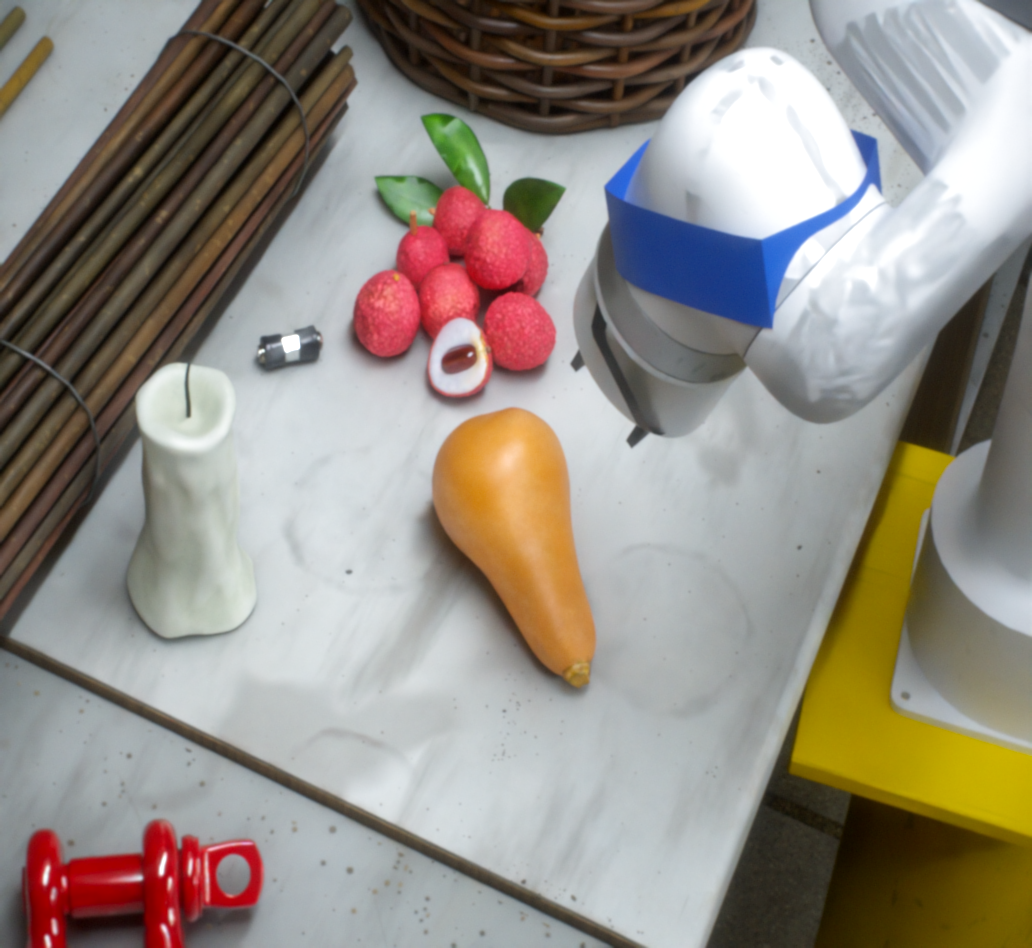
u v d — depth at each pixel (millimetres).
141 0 1422
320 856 1093
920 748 1301
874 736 1303
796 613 1187
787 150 902
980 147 897
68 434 1125
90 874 1037
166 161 1217
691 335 954
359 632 1161
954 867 1376
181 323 1198
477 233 1247
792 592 1195
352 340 1274
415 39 1371
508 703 1143
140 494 1201
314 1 1288
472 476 1146
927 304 903
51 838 1035
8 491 1095
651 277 944
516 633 1168
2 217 1308
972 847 1361
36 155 1339
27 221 1308
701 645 1171
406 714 1135
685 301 935
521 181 1303
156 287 1178
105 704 1133
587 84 1359
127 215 1180
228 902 1049
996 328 2429
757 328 915
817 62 1434
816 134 909
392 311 1243
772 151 900
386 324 1244
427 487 1218
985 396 2638
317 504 1206
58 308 1141
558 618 1134
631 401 1008
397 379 1260
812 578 1201
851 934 1476
